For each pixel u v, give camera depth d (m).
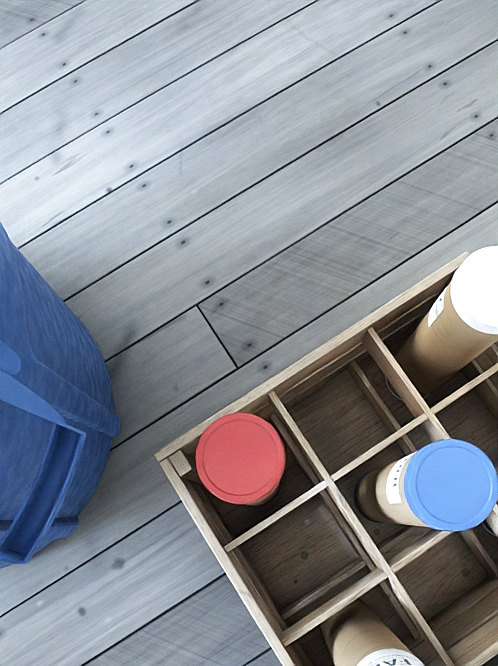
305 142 1.346
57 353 0.872
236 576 0.791
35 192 1.345
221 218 1.315
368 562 0.991
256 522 1.062
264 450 0.631
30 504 0.627
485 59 1.376
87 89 1.398
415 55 1.384
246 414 0.639
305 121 1.357
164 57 1.408
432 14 1.407
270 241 1.299
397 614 1.005
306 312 1.263
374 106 1.359
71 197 1.339
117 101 1.387
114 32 1.428
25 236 1.323
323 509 1.063
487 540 1.040
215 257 1.296
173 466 0.828
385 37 1.397
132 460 1.212
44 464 0.626
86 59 1.415
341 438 1.088
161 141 1.360
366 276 1.274
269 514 1.064
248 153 1.345
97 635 1.142
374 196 1.312
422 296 0.901
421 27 1.400
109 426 1.104
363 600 1.027
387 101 1.361
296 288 1.275
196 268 1.293
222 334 1.260
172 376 1.244
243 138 1.354
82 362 1.013
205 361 1.248
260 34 1.411
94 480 1.151
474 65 1.373
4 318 0.638
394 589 0.816
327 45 1.398
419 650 0.906
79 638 1.142
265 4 1.430
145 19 1.433
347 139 1.344
